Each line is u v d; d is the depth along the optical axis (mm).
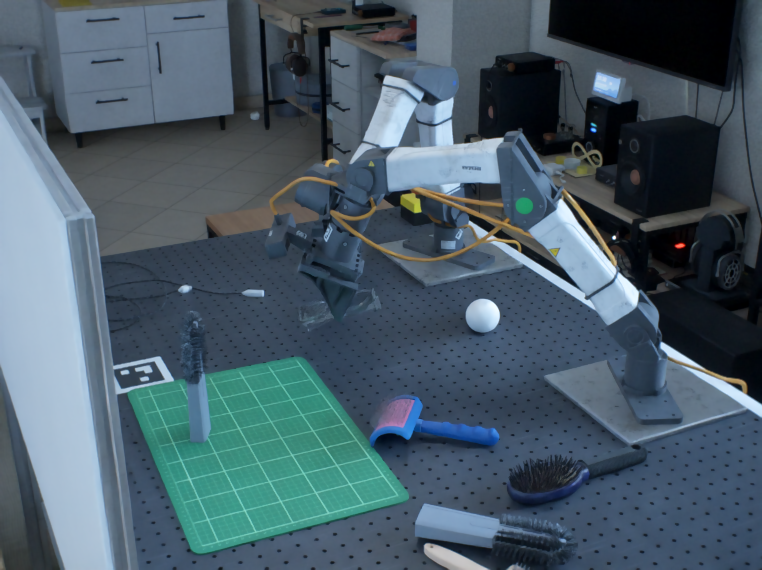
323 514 1383
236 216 3382
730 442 1544
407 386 1698
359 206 1644
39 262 903
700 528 1359
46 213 792
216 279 2090
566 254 1581
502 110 3783
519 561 1287
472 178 1573
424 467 1487
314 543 1333
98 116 5555
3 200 1116
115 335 1867
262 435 1559
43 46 5742
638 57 3451
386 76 1943
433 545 1309
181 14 5541
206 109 5796
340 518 1377
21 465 2249
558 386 1678
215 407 1633
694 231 3499
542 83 3808
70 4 5315
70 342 805
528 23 4195
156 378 1723
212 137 5811
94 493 847
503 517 1381
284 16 5341
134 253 2216
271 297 2012
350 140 4863
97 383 802
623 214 3177
